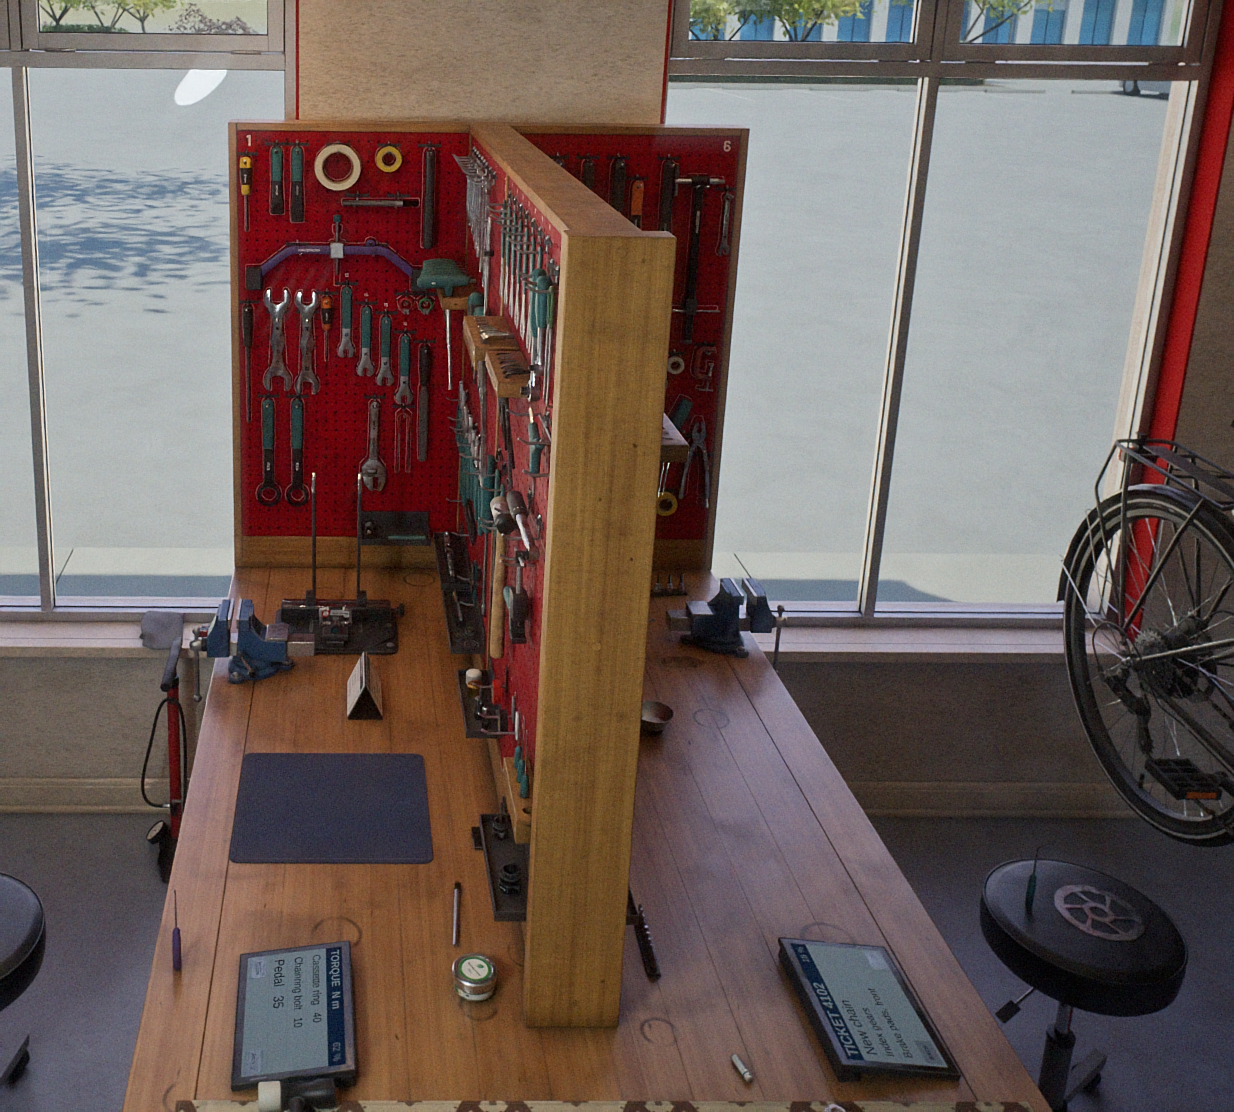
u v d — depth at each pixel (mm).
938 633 3717
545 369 1791
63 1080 2817
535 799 1808
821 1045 1857
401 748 2583
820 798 2437
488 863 2018
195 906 2126
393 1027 1881
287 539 3380
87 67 3332
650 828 2342
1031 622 3755
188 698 3678
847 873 2227
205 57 3327
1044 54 3350
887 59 3340
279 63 3332
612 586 1707
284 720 2678
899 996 1934
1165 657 2500
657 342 1623
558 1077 1797
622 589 1708
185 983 1960
